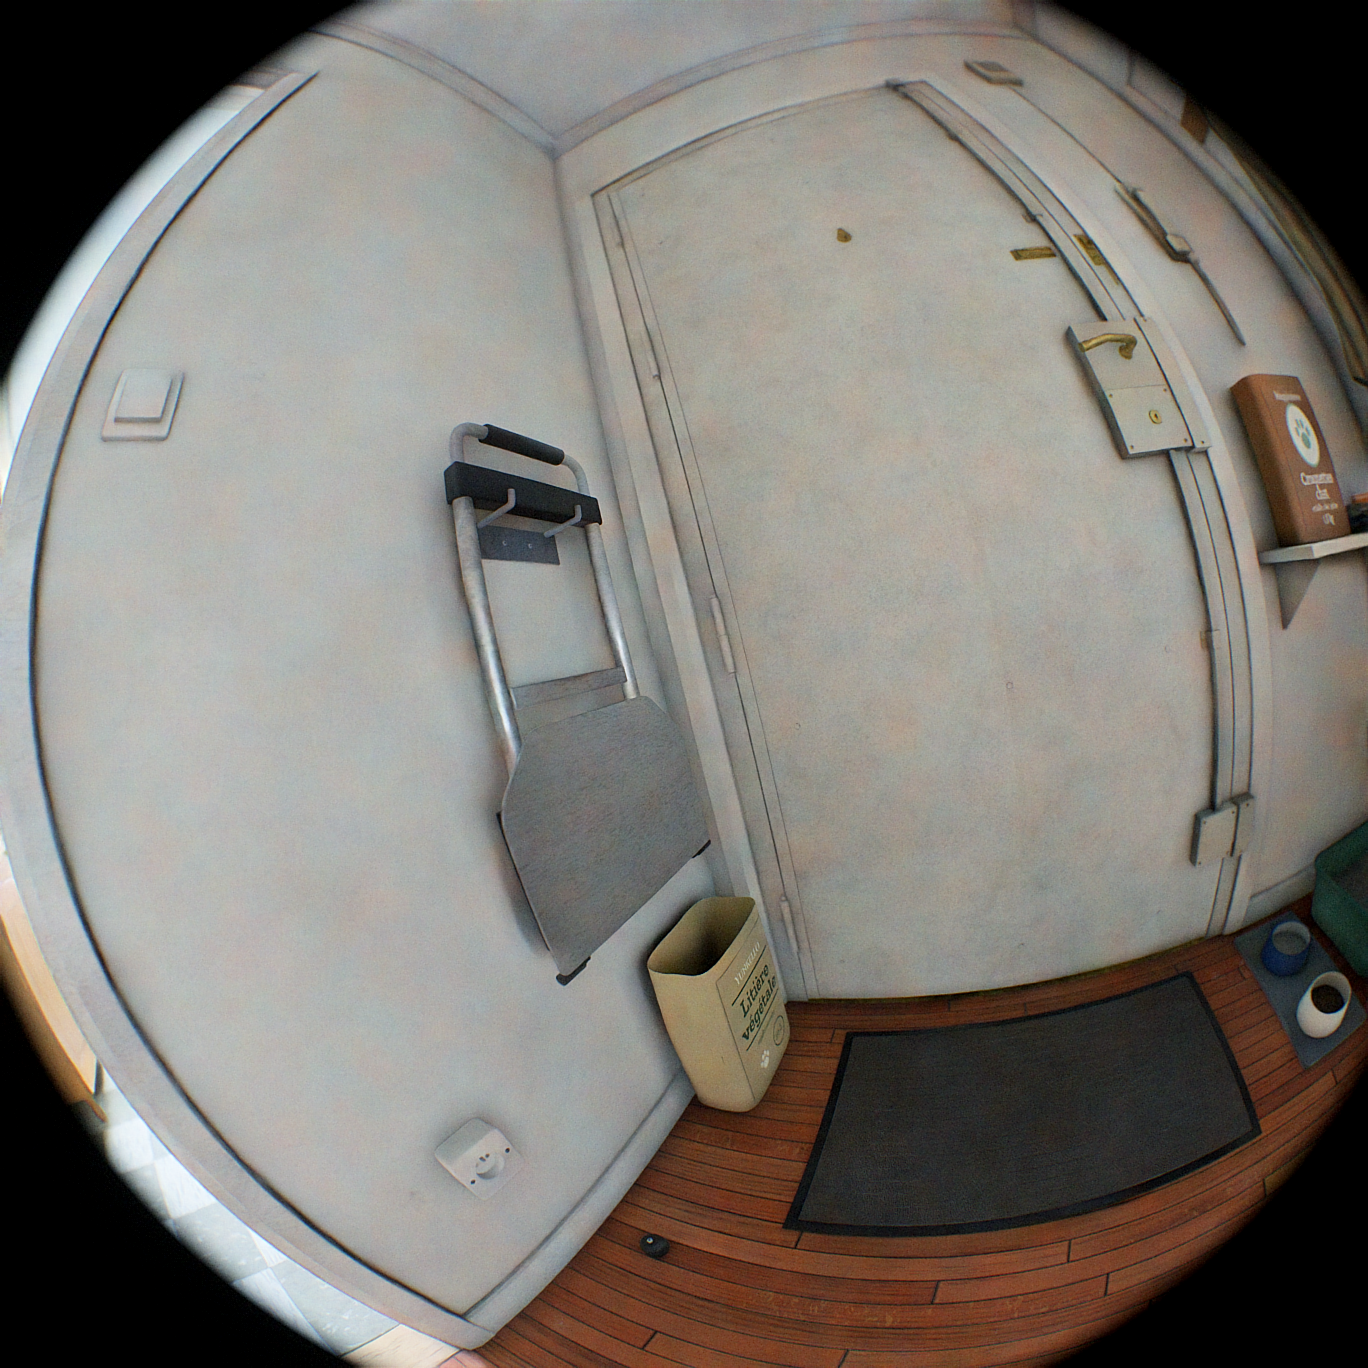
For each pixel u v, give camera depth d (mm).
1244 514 371
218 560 244
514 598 589
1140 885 541
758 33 352
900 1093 526
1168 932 507
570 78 477
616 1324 158
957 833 690
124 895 119
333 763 335
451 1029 354
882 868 752
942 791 694
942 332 570
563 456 638
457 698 482
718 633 807
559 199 816
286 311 263
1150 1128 208
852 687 737
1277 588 360
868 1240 268
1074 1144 272
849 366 650
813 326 658
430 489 478
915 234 534
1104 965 572
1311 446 196
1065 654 582
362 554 391
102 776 126
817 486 711
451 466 453
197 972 157
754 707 811
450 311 504
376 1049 273
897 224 541
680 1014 587
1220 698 439
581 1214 341
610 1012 563
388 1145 223
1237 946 374
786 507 738
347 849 327
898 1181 354
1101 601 544
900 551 673
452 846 433
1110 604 537
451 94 363
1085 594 555
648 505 826
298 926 260
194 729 216
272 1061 178
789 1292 206
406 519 445
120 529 145
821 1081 614
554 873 453
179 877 174
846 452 681
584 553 744
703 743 848
